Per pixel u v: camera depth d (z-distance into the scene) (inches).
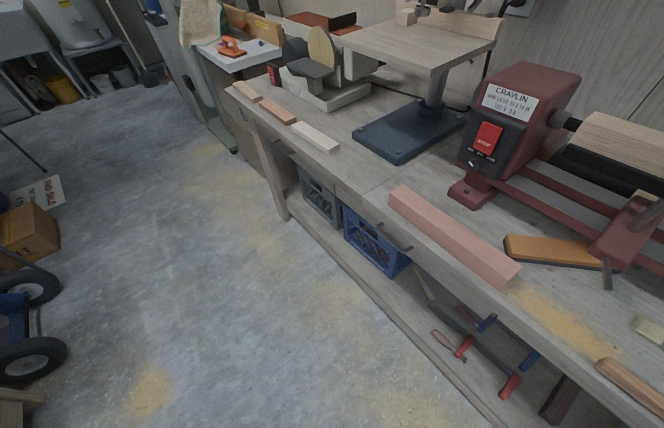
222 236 68.55
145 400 46.29
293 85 41.98
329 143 32.80
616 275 20.64
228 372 48.35
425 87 42.22
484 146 21.08
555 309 19.27
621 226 17.89
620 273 20.72
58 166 92.84
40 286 57.46
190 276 61.58
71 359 51.44
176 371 48.98
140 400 46.33
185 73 91.36
